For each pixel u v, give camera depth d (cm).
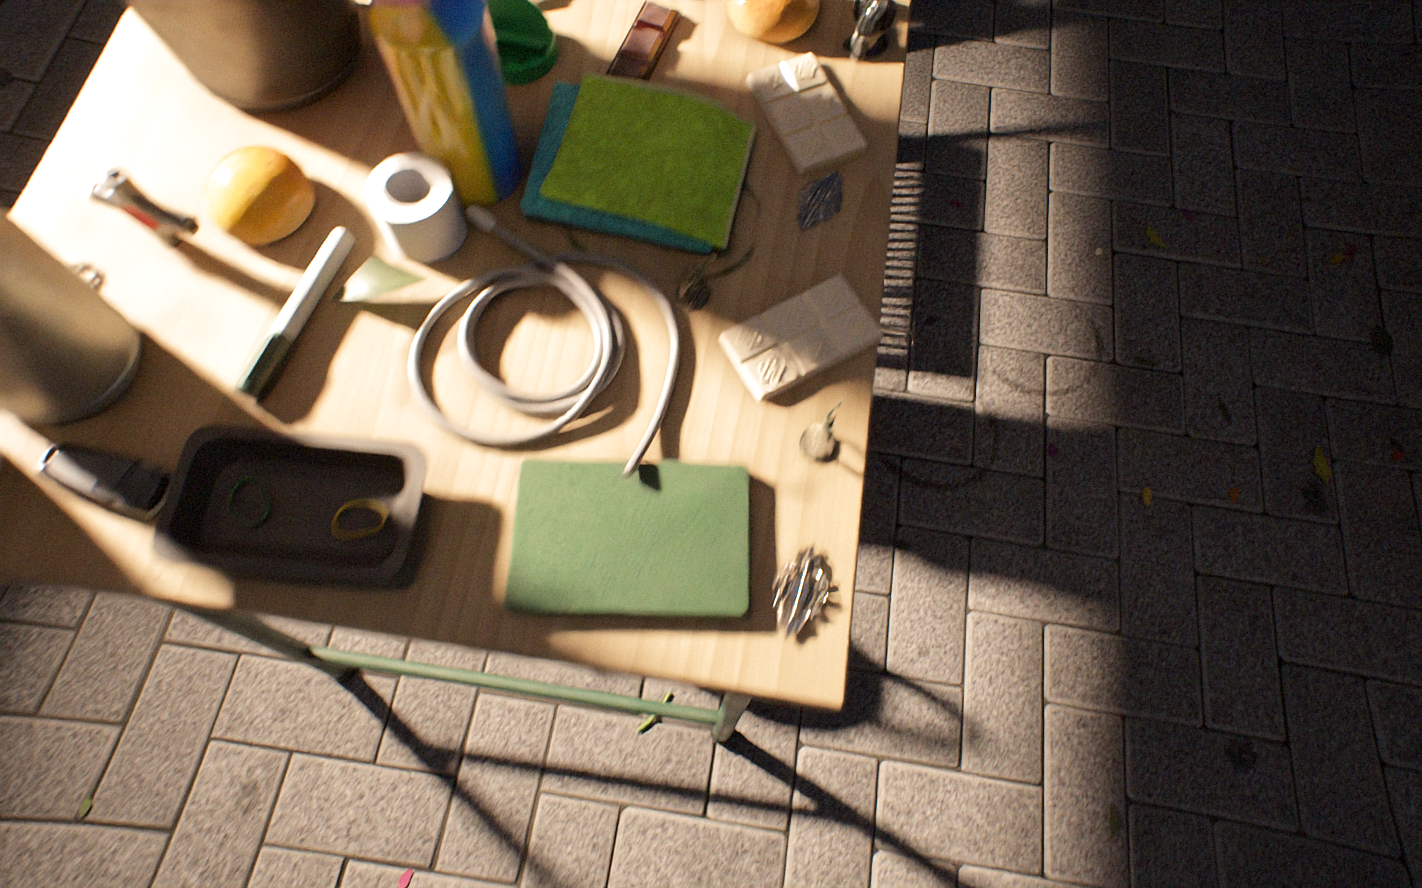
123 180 60.0
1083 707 128.8
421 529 58.7
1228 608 134.8
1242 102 173.6
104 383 59.7
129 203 61.3
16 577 56.8
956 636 131.7
